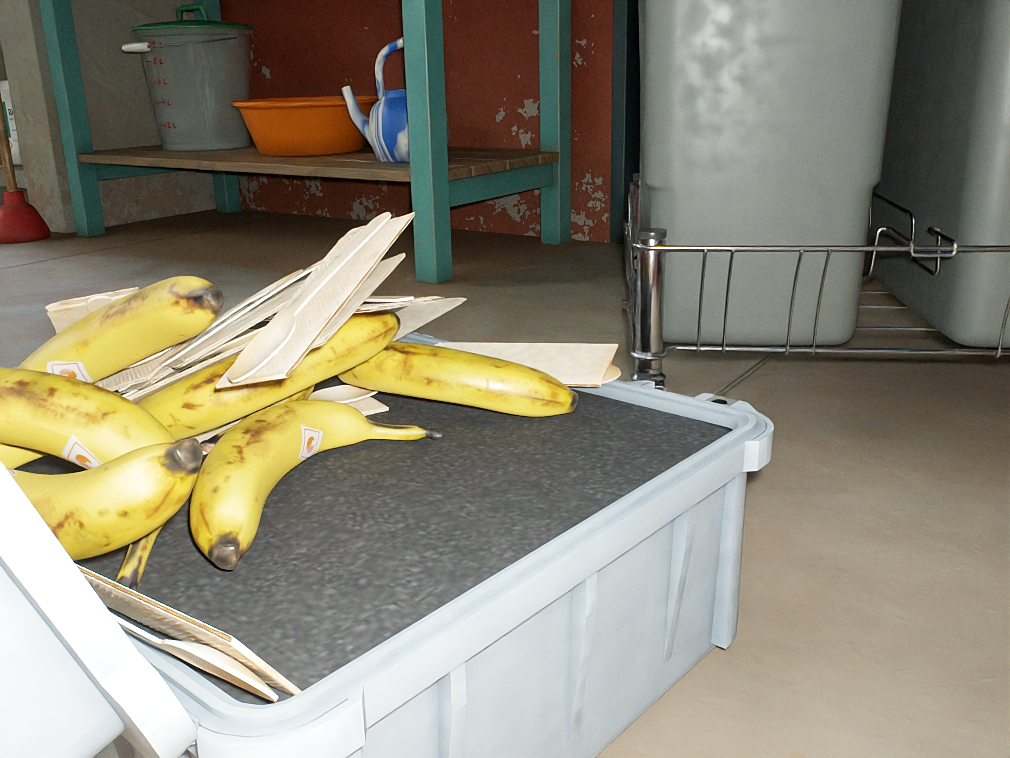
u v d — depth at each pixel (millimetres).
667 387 1147
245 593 426
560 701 484
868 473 896
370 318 601
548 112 1986
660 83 844
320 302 521
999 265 853
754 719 567
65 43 2191
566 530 475
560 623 467
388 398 672
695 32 819
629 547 482
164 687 277
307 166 1837
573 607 472
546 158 1961
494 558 450
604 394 666
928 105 943
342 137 2039
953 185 882
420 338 789
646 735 555
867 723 561
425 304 840
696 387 1144
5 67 2332
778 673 608
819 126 830
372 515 497
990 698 580
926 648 630
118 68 2421
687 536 535
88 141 2275
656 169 871
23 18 2234
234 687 361
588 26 1963
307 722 331
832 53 809
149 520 384
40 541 246
